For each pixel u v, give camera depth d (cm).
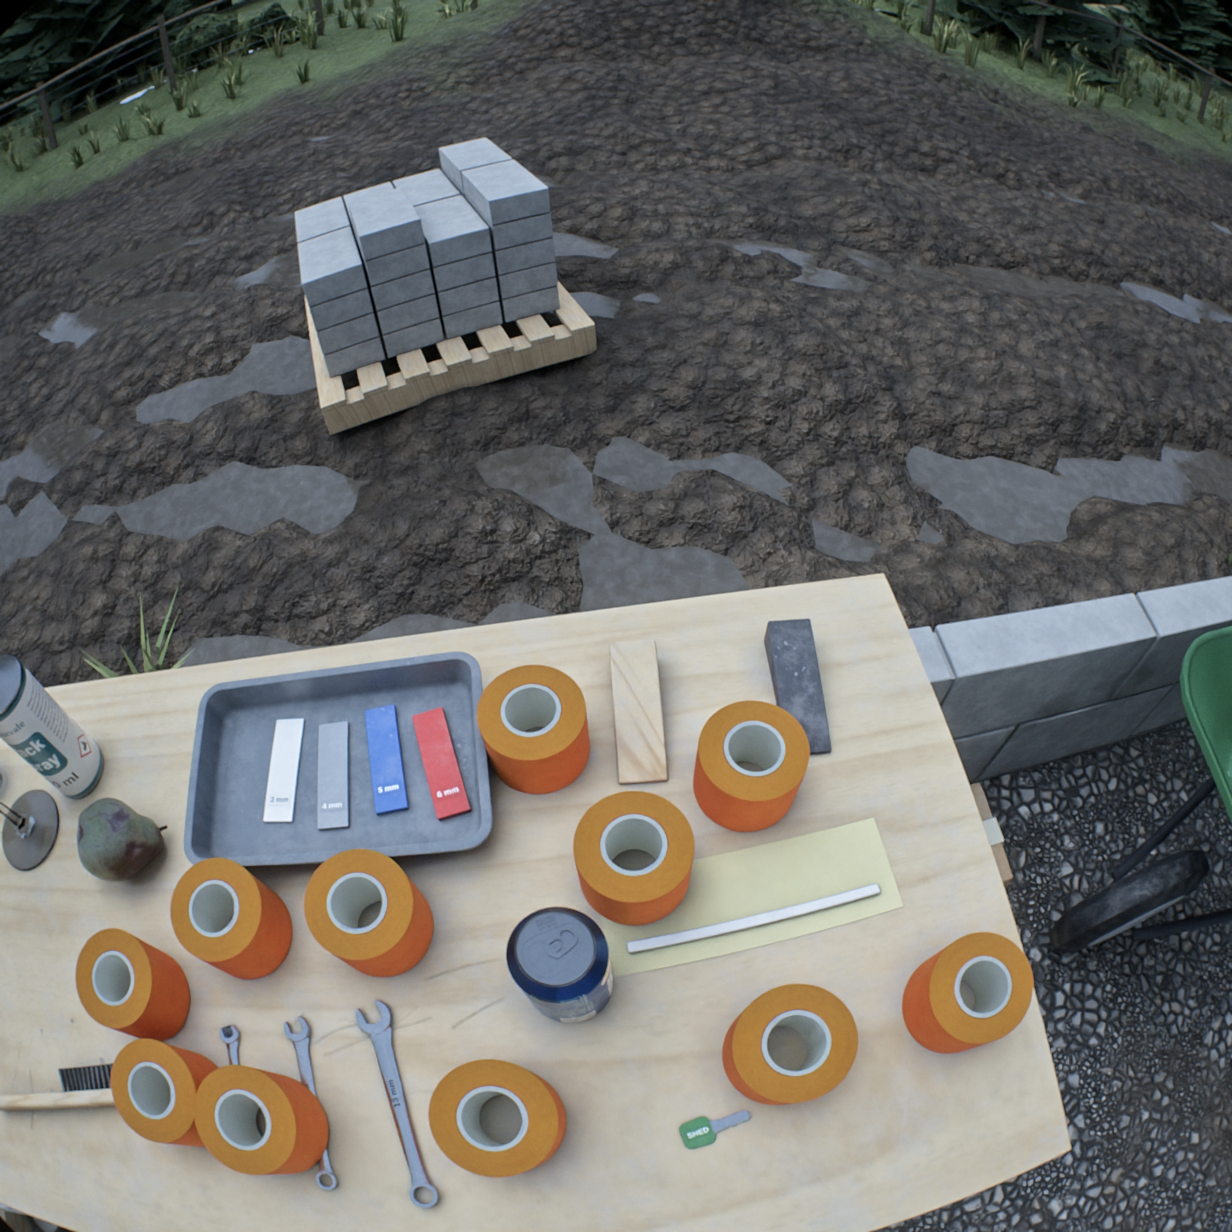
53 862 55.6
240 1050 47.6
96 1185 37.6
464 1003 51.4
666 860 51.9
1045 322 293.9
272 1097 40.4
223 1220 38.4
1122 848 133.5
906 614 200.5
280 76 647.2
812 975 52.4
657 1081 47.9
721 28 453.6
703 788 57.9
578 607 215.8
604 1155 44.5
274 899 52.9
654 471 246.3
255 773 62.0
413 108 447.0
